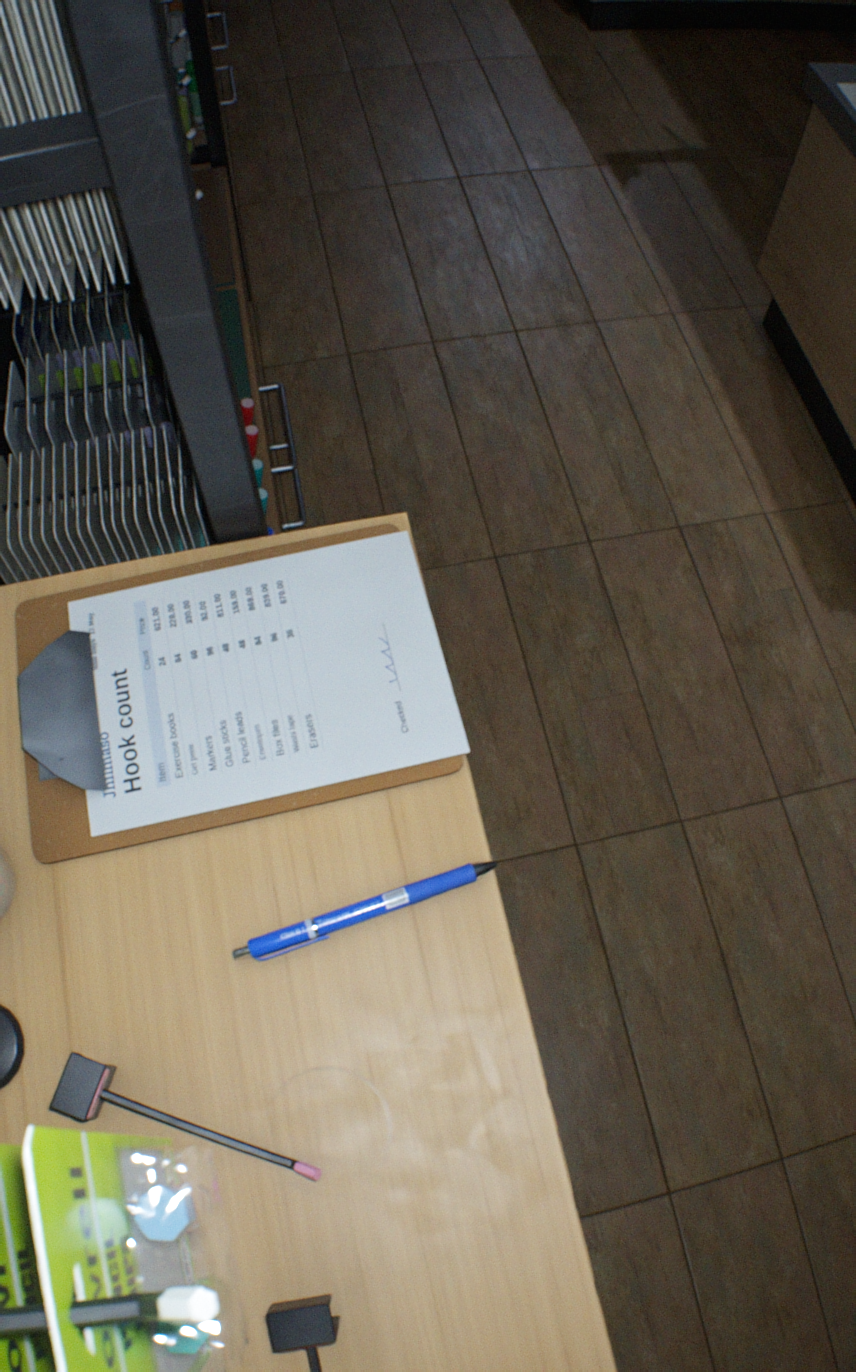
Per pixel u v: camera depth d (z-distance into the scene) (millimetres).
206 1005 475
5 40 371
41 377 812
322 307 1912
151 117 339
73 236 470
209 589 575
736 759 1512
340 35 2393
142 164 356
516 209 2067
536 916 1396
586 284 1965
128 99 329
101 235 472
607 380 1847
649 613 1623
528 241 2019
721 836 1456
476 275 1965
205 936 490
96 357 831
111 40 306
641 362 1872
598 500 1720
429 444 1763
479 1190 440
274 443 1756
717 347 1900
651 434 1792
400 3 2479
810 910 1408
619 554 1672
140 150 350
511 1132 453
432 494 1714
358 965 487
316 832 517
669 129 2236
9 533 658
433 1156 447
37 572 689
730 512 1720
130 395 744
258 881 504
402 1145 448
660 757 1512
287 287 1936
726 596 1642
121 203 370
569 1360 405
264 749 532
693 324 1926
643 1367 1126
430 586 1631
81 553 695
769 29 2505
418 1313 414
